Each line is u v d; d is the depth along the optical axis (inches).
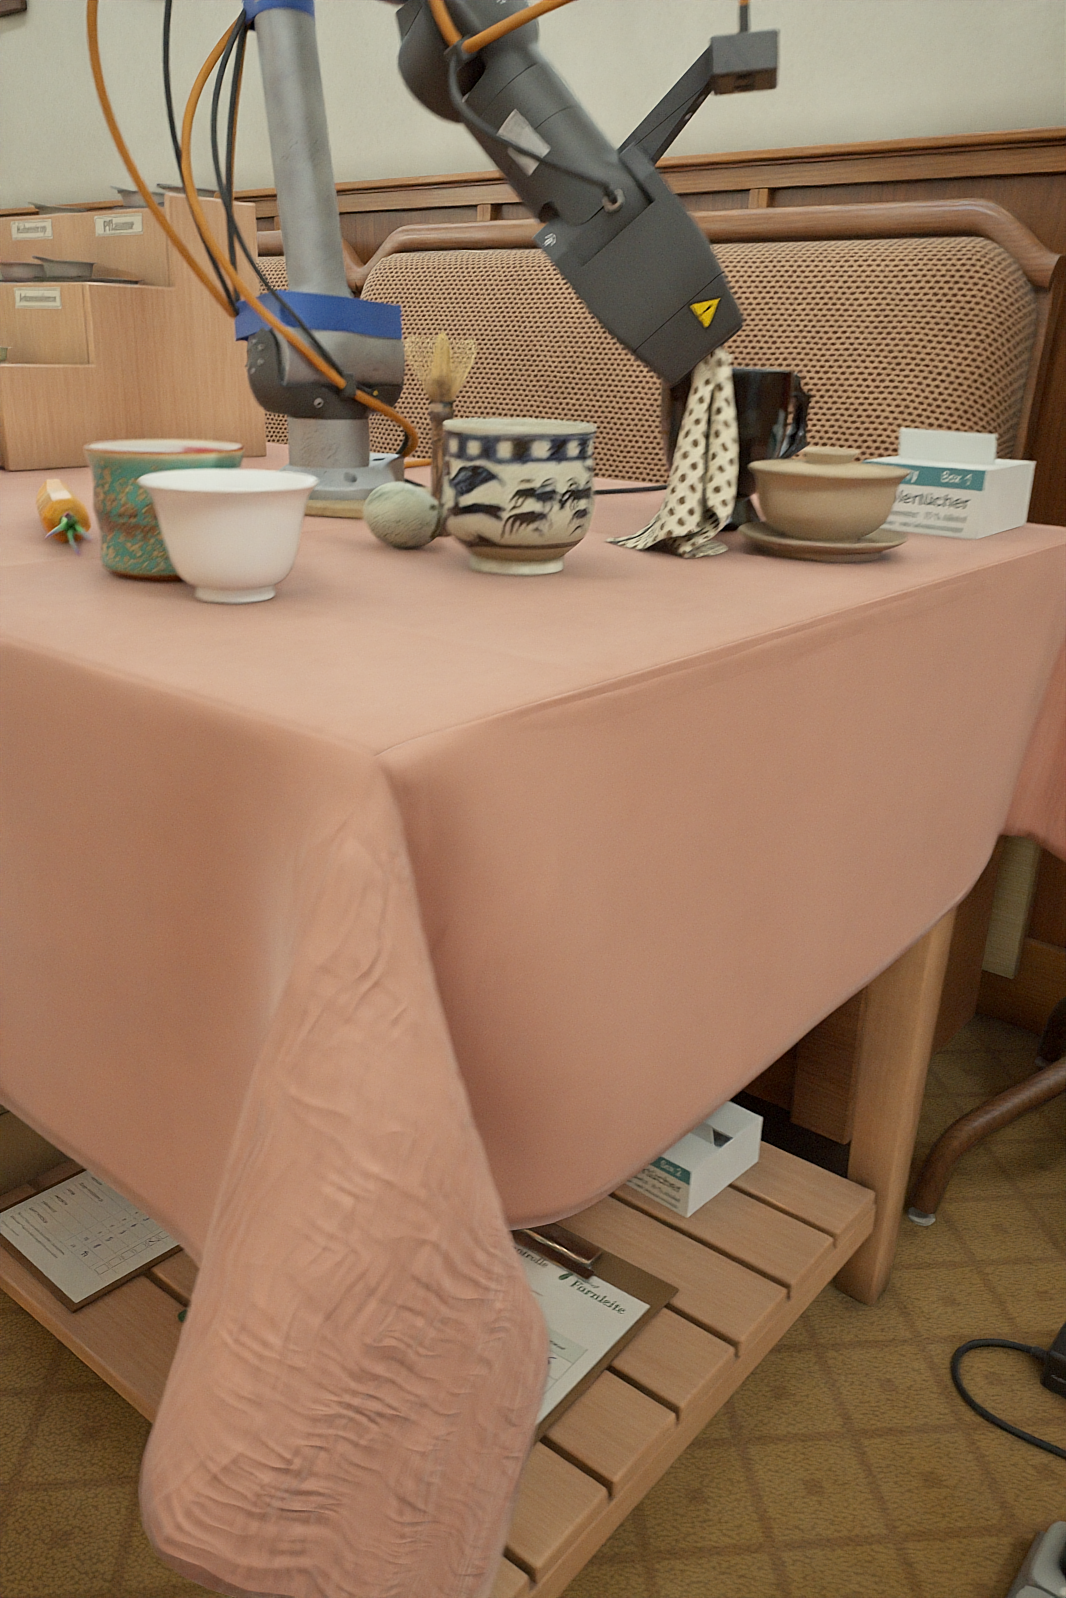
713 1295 40.68
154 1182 22.92
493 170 75.31
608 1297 40.21
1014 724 37.18
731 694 23.24
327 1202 16.07
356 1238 16.14
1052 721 41.58
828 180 63.37
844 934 30.68
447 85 30.61
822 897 28.97
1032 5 56.44
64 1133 24.87
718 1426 42.52
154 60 93.91
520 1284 19.32
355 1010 16.23
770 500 31.97
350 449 38.58
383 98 81.11
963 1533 38.92
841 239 60.49
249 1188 16.47
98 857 21.20
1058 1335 44.73
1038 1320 47.63
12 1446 40.96
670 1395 36.75
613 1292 40.43
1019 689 36.63
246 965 19.44
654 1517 39.15
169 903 20.23
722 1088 27.06
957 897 37.30
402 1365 17.10
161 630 22.38
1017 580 34.23
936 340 56.15
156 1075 22.00
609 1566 37.53
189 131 35.04
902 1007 43.57
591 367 67.64
